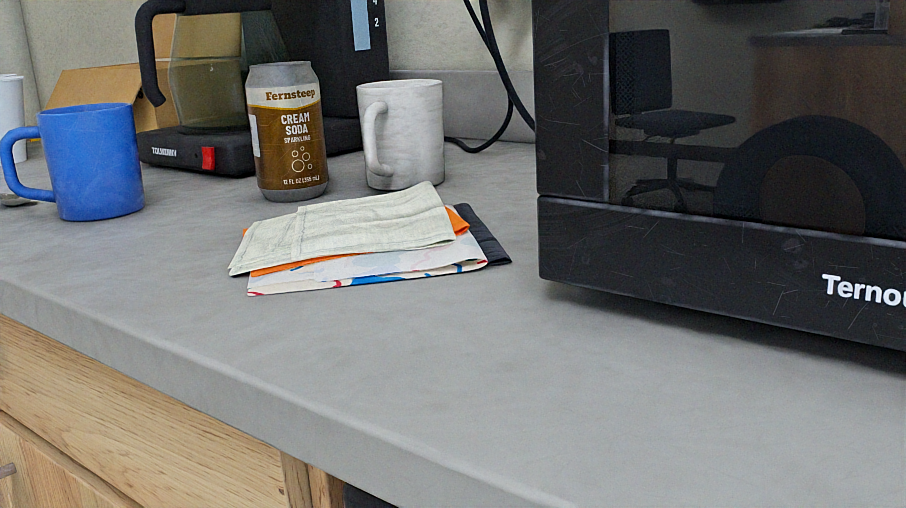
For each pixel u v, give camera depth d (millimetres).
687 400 333
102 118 684
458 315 440
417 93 723
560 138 413
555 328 415
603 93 390
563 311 437
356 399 351
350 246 534
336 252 527
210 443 494
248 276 528
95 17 1578
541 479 284
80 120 675
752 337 390
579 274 428
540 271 444
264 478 462
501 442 310
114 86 1132
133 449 575
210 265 557
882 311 332
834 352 368
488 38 794
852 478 273
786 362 362
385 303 465
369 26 956
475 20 845
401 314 447
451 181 781
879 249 327
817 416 314
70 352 604
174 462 535
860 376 344
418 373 373
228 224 666
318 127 727
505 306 450
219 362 398
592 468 289
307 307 466
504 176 790
